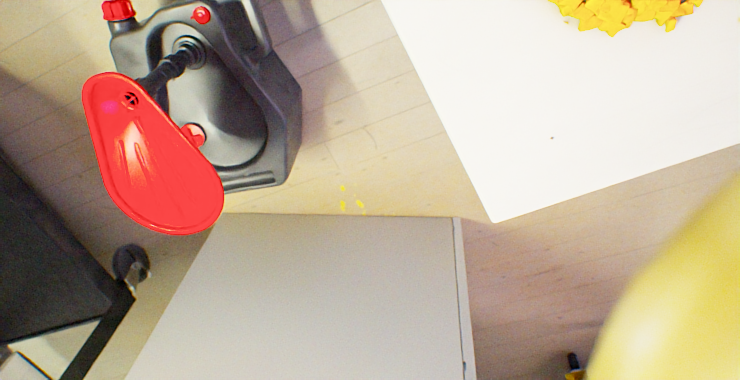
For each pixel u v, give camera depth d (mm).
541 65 291
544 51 286
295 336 964
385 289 1058
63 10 1075
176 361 928
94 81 715
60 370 1852
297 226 1264
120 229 1417
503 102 306
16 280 1293
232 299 1057
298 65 1085
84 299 1306
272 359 921
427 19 283
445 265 1112
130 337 1692
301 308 1025
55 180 1343
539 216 1234
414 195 1241
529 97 302
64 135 1257
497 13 277
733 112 294
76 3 1063
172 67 865
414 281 1074
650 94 293
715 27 269
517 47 287
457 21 282
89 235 1444
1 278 1295
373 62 1063
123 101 757
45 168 1324
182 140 754
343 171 1225
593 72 290
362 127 1152
